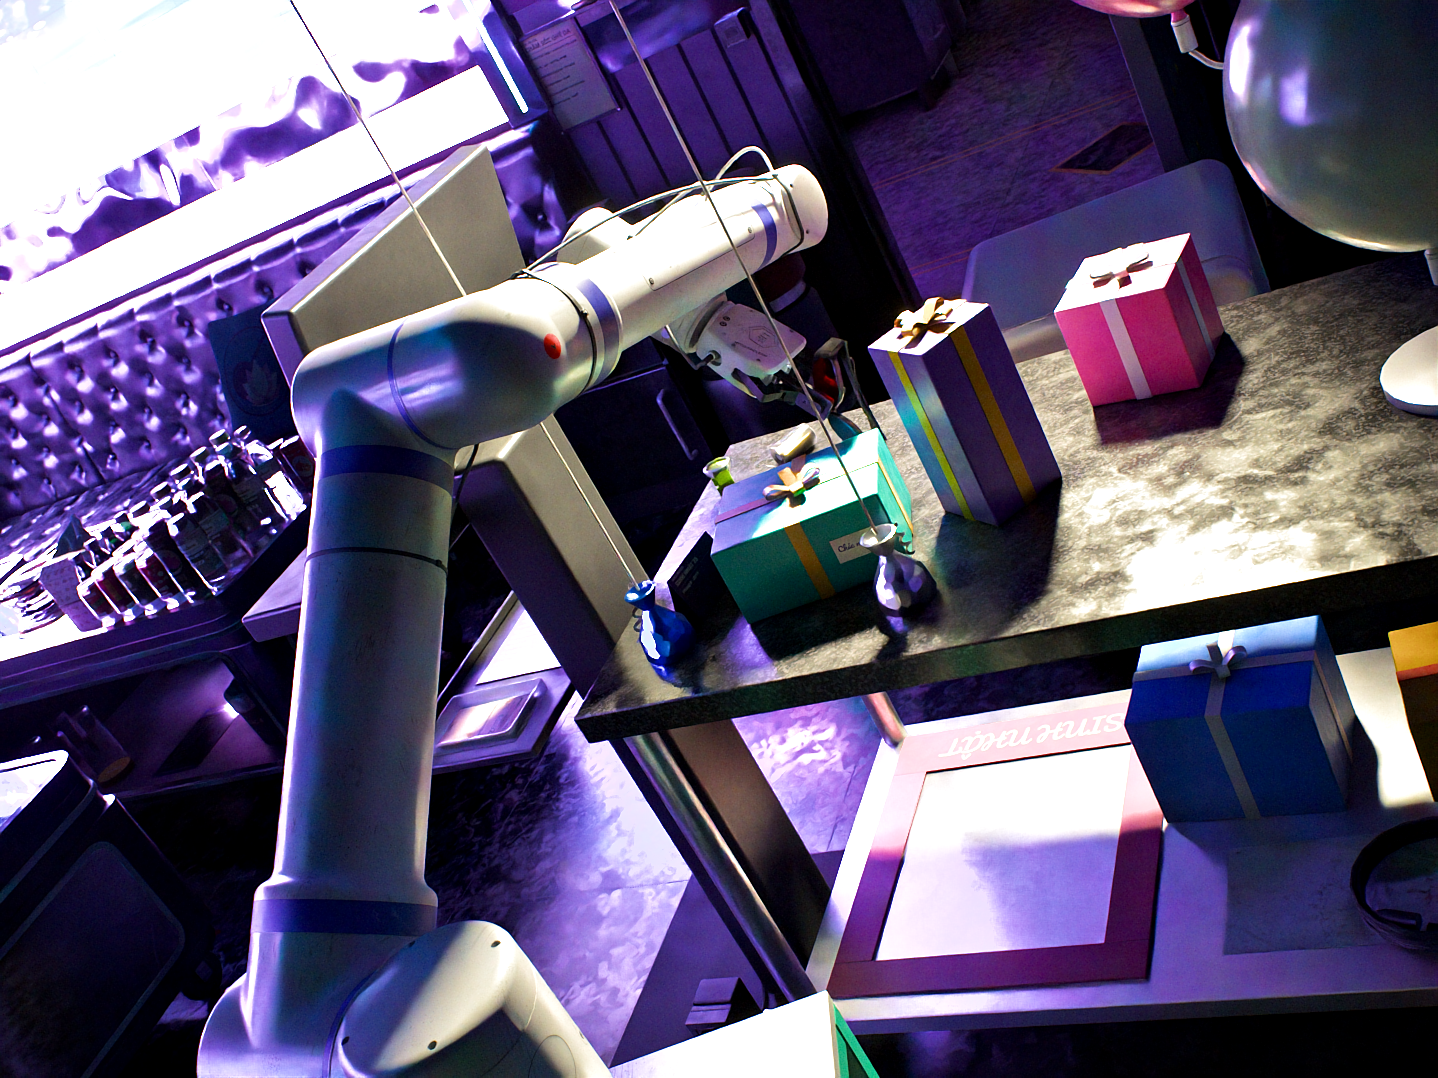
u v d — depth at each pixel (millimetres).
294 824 1286
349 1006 1187
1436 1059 1691
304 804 1286
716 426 3791
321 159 4628
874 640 1539
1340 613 2396
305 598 1363
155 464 5364
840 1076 1291
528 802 3067
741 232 1675
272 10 4384
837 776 2654
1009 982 1798
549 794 3055
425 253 1794
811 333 3856
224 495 3336
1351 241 1204
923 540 1664
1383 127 1091
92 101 4778
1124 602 1393
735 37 3948
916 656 1484
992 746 2186
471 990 1116
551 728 1946
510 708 2008
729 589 1664
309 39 4401
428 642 1361
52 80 4781
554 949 2616
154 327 5032
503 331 1318
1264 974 1646
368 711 1305
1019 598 1480
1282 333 1679
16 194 5103
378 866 1274
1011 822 2039
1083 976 1753
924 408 1584
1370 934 1625
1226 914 1738
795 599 1661
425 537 1377
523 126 4269
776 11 3922
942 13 6794
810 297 3863
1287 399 1557
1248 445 1519
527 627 2208
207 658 4134
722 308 1762
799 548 1627
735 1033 1365
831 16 6055
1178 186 2486
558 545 1875
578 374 1390
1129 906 1810
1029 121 5389
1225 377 1655
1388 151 1099
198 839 3636
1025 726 2189
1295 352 1630
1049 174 4809
